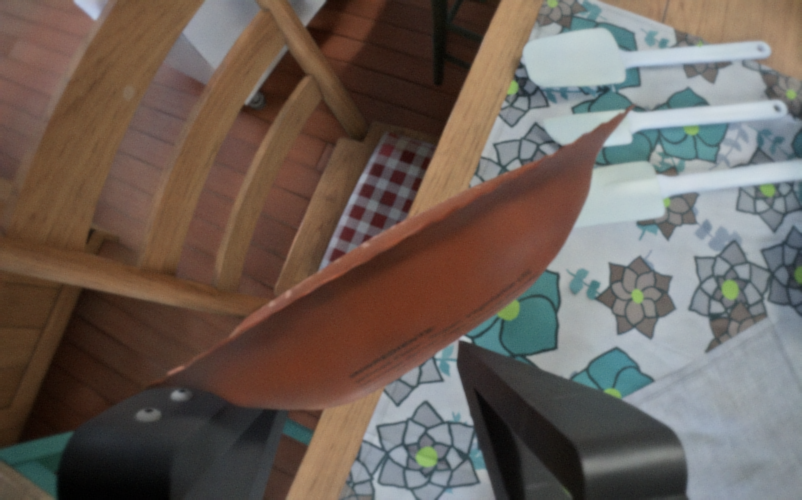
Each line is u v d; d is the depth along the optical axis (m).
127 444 0.063
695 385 0.330
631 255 0.360
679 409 0.329
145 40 0.349
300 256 0.708
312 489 0.342
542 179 0.071
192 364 0.051
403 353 0.082
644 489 0.066
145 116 1.323
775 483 0.307
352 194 0.705
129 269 0.387
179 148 0.426
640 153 0.378
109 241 1.239
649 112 0.377
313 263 0.704
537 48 0.394
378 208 0.681
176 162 0.425
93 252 1.128
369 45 1.300
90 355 1.173
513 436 0.112
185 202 0.456
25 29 1.479
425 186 0.390
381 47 1.295
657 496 0.066
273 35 0.484
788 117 0.367
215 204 1.231
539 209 0.077
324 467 0.346
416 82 1.258
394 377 0.094
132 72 0.350
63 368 1.166
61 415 1.135
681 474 0.066
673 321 0.345
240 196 0.547
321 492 0.341
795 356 0.328
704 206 0.364
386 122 1.239
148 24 0.345
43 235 0.301
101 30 0.305
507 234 0.076
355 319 0.069
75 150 0.317
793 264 0.345
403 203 0.679
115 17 0.311
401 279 0.068
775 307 0.339
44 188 0.297
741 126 0.376
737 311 0.342
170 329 1.164
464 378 0.134
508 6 0.424
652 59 0.388
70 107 0.302
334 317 0.066
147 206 1.251
